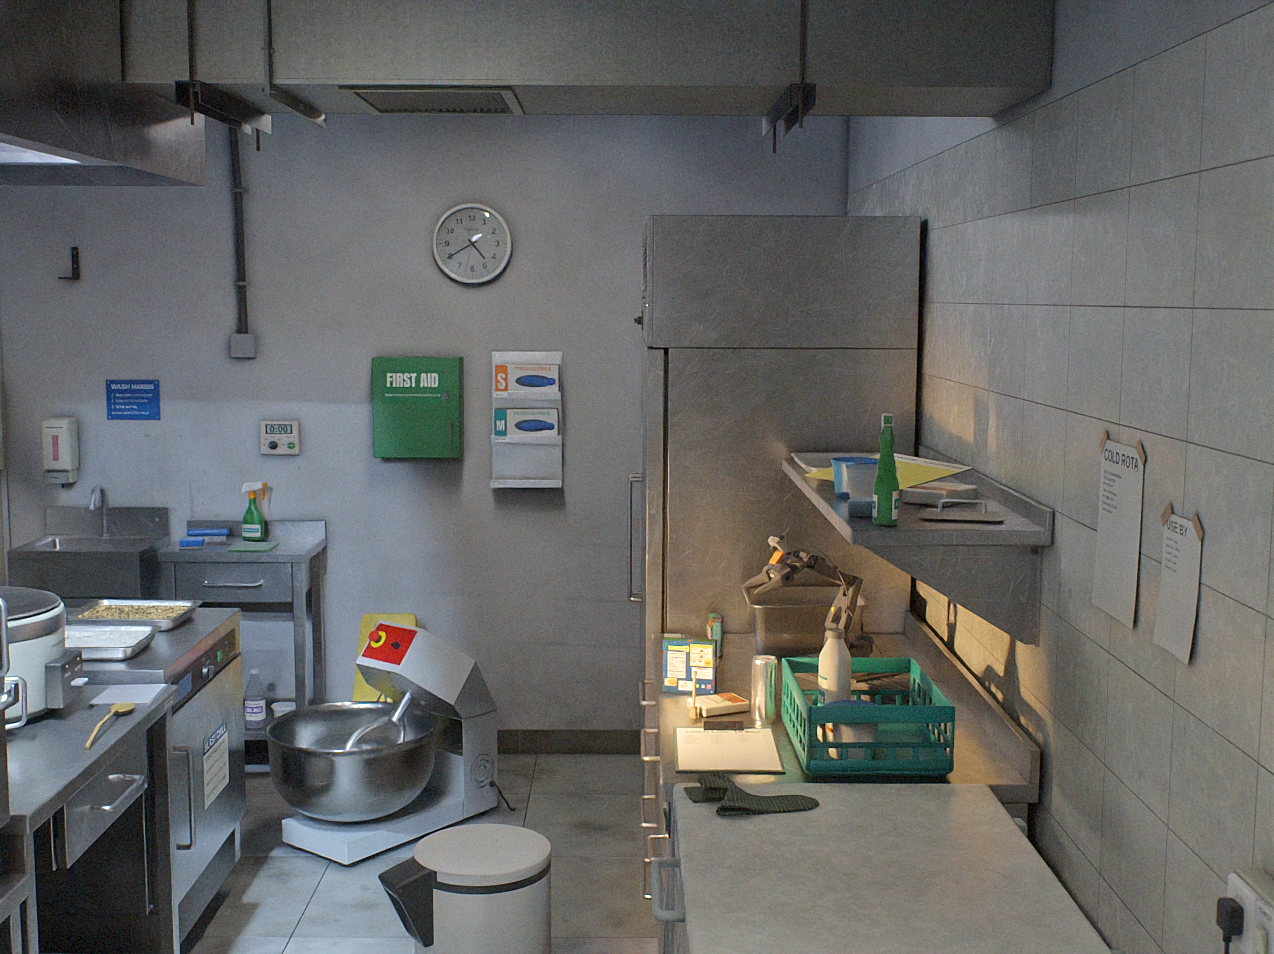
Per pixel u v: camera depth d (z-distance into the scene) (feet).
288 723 16.100
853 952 6.986
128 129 9.433
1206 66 6.940
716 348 13.454
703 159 18.118
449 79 9.435
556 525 18.651
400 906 10.410
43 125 8.049
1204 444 6.947
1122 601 8.034
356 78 9.440
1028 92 9.718
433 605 18.766
